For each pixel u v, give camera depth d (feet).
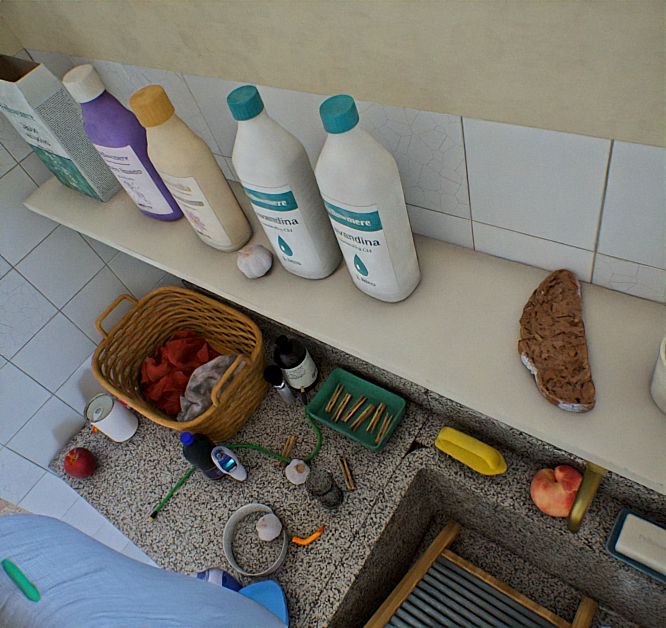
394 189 1.907
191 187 2.437
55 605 0.715
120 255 4.416
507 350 2.043
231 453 3.660
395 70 1.888
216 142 2.952
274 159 2.012
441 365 2.078
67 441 4.590
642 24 1.347
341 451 3.846
